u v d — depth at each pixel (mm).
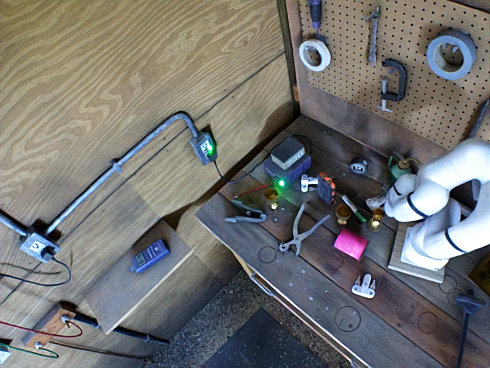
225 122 1122
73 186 795
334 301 878
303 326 1655
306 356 1549
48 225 789
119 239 1036
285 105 1340
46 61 572
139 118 846
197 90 946
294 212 1089
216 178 1262
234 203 1152
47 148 682
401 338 760
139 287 1001
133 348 1506
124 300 984
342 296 880
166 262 1035
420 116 831
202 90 960
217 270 1713
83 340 1160
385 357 743
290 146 1103
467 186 877
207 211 1180
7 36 480
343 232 922
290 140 1120
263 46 1042
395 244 909
